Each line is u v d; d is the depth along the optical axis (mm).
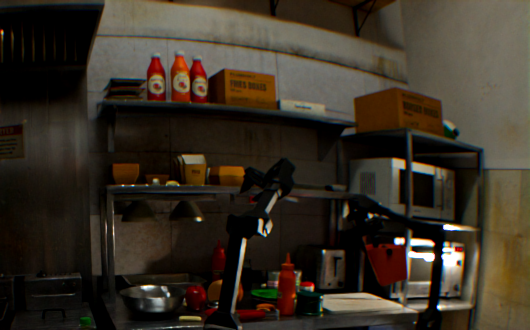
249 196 1762
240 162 2044
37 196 1939
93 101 1871
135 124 1927
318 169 2109
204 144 1996
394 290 1820
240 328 1158
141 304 1508
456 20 1575
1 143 1849
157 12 1788
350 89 2015
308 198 2141
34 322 1701
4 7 1062
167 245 2098
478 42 1492
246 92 1727
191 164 1721
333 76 1984
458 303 1841
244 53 1899
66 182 1943
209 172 1839
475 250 1759
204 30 1842
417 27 1831
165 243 2094
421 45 1844
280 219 2149
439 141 1666
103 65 1830
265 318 1537
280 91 1974
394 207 1787
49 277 1878
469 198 1786
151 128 1942
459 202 1865
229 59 1899
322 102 2016
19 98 1808
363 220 1436
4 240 1967
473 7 1473
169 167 2003
